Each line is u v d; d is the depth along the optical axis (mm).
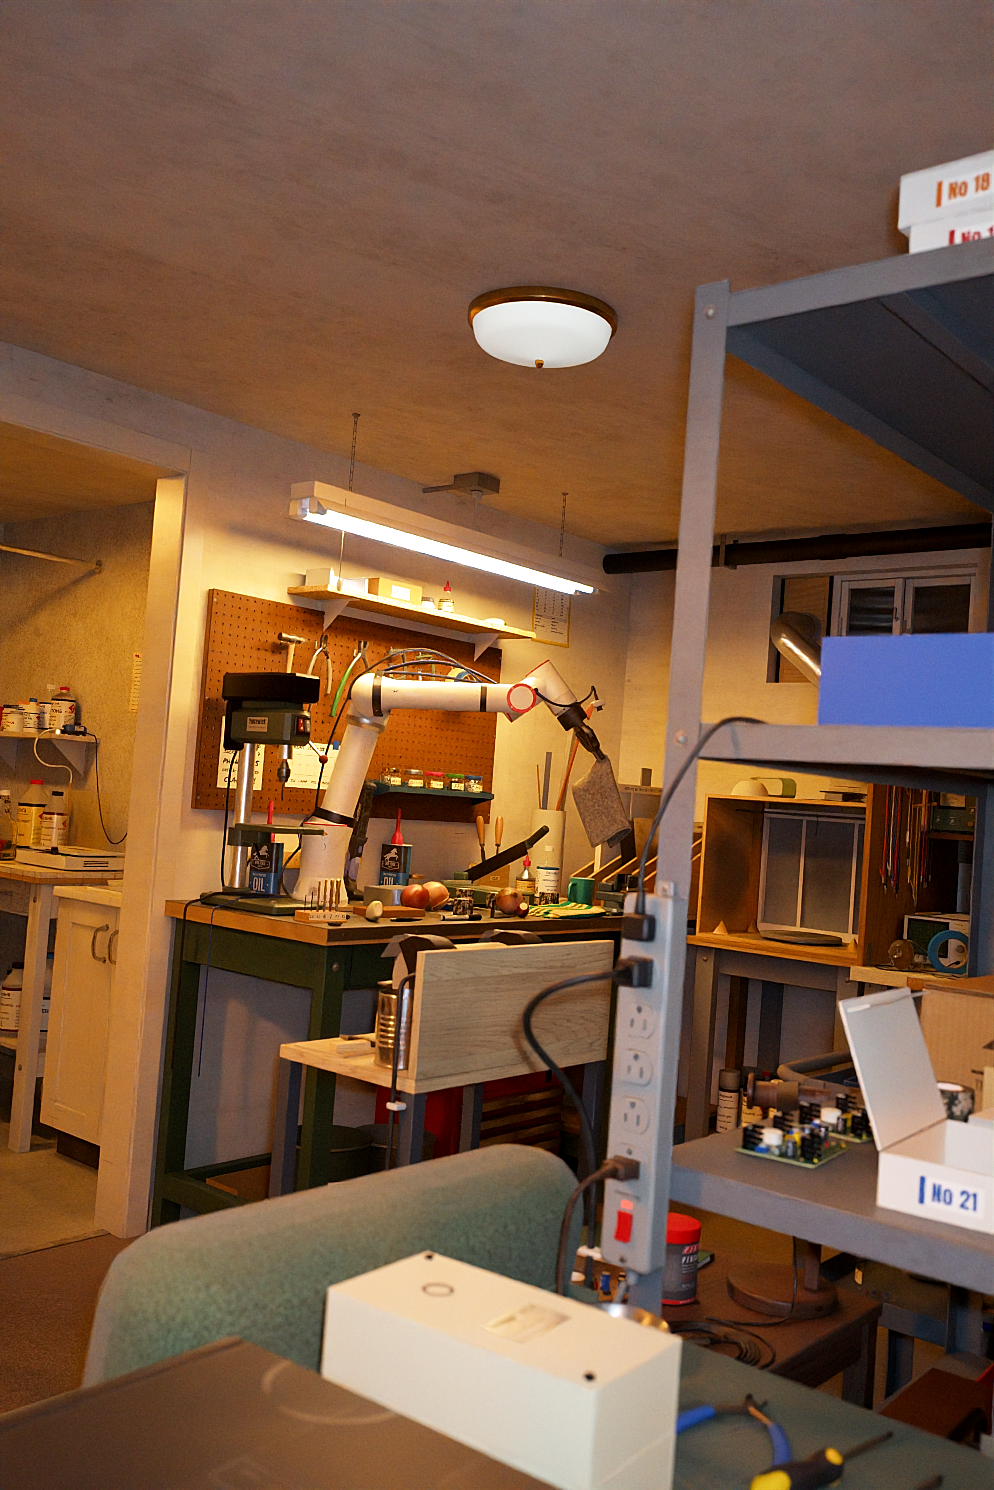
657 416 3204
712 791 4672
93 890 3925
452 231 2241
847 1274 2037
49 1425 676
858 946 3565
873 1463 882
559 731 4651
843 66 1670
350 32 1674
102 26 1702
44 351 3049
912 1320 1816
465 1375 761
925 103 1741
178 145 2007
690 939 4072
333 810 3541
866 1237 1000
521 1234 1159
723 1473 854
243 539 3545
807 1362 1598
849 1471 869
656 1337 790
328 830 3387
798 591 4587
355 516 3270
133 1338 899
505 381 3022
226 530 3500
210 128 1948
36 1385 2489
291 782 3667
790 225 2126
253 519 3569
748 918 4321
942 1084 1299
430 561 4113
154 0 1636
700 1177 1096
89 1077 3813
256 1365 763
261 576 3596
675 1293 1668
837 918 4151
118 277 2560
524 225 2197
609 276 2382
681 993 1112
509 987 1875
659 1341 784
